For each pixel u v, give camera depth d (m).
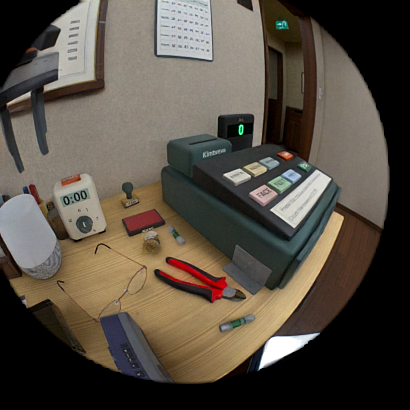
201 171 0.350
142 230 0.387
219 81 0.600
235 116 0.487
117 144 0.485
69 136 0.394
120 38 0.359
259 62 0.679
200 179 0.359
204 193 0.347
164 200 0.494
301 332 0.582
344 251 1.040
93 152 0.451
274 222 0.240
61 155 0.397
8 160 0.297
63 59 0.292
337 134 1.440
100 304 0.225
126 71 0.415
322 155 1.682
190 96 0.559
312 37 0.954
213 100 0.618
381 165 0.999
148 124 0.517
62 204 0.297
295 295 0.224
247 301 0.236
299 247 0.215
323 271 0.944
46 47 0.103
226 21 0.501
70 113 0.374
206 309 0.231
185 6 0.394
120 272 0.293
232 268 0.299
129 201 0.472
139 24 0.364
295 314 0.716
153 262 0.320
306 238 0.229
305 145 1.495
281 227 0.231
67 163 0.415
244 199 0.281
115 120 0.455
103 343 0.159
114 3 0.288
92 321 0.191
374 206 1.134
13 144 0.174
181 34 0.441
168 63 0.470
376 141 1.005
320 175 0.368
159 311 0.227
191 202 0.380
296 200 0.283
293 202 0.278
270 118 3.873
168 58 0.463
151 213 0.434
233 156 0.407
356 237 1.129
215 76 0.582
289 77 3.058
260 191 0.290
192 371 0.131
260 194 0.283
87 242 0.353
